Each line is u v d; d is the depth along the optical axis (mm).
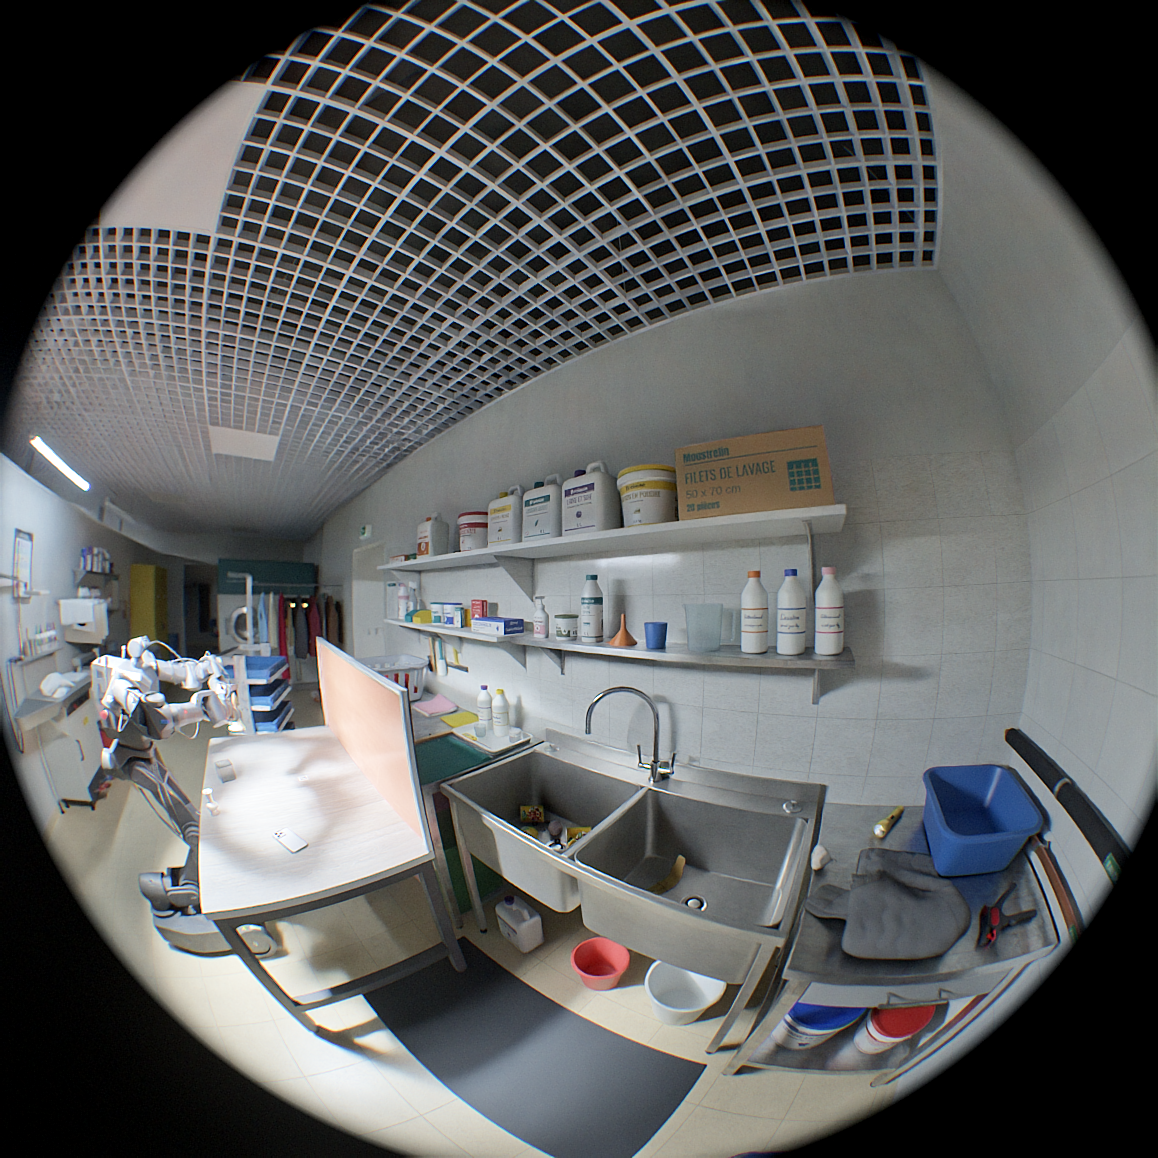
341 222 573
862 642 861
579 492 1228
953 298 555
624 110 581
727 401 1137
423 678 2372
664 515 1041
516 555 1538
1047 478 376
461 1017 552
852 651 879
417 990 636
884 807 716
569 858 768
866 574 864
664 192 1027
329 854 705
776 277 977
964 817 485
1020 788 337
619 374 1423
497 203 1073
